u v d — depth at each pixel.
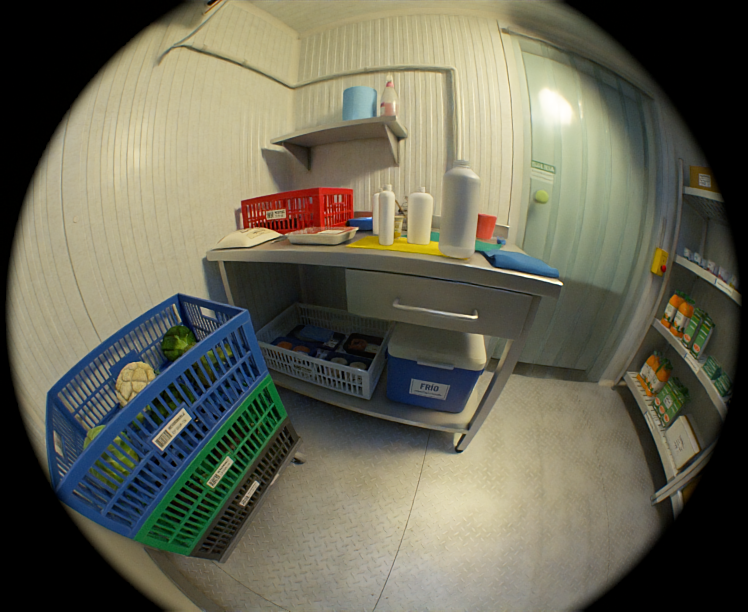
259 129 0.727
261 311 1.099
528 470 0.654
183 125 0.385
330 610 0.211
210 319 0.528
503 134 0.658
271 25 0.341
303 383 0.942
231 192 0.735
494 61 0.442
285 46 0.523
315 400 1.091
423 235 0.554
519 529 0.425
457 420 0.763
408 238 0.575
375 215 0.671
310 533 0.495
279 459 0.635
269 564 0.343
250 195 0.846
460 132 0.704
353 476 0.733
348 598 0.266
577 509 0.387
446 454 0.809
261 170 0.851
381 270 0.499
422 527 0.526
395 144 0.806
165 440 0.236
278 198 0.704
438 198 0.919
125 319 0.402
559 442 0.729
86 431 0.170
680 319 0.366
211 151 0.557
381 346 0.919
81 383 0.215
